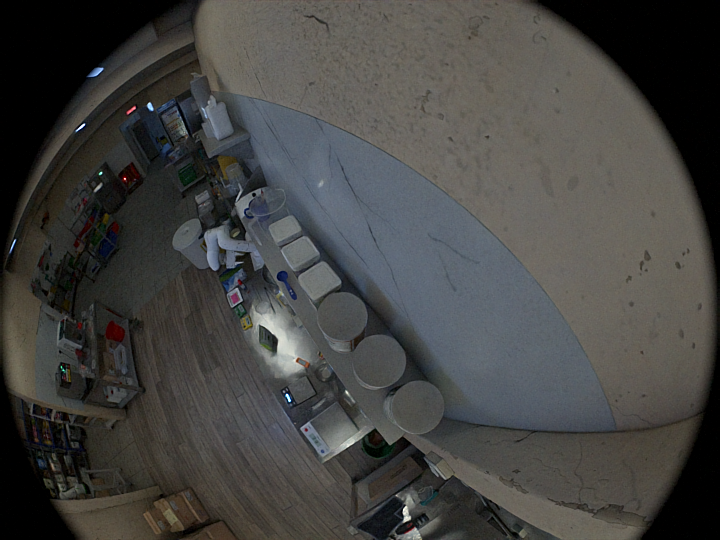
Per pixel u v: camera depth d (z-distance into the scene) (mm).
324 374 1261
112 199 3042
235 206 1010
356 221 462
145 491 1138
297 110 342
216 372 2004
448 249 280
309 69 218
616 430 117
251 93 438
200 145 1280
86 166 1648
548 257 158
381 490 1289
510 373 294
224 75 483
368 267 561
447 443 530
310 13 96
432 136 184
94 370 1135
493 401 379
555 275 160
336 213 524
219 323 2203
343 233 565
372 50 131
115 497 655
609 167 57
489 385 366
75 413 801
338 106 253
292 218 701
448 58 93
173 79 1952
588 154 68
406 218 316
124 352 1826
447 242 273
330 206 527
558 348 189
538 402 256
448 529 756
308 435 1105
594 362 146
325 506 1560
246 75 367
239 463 1675
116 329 1788
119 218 3207
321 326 538
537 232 156
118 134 1978
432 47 91
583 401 169
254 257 1465
